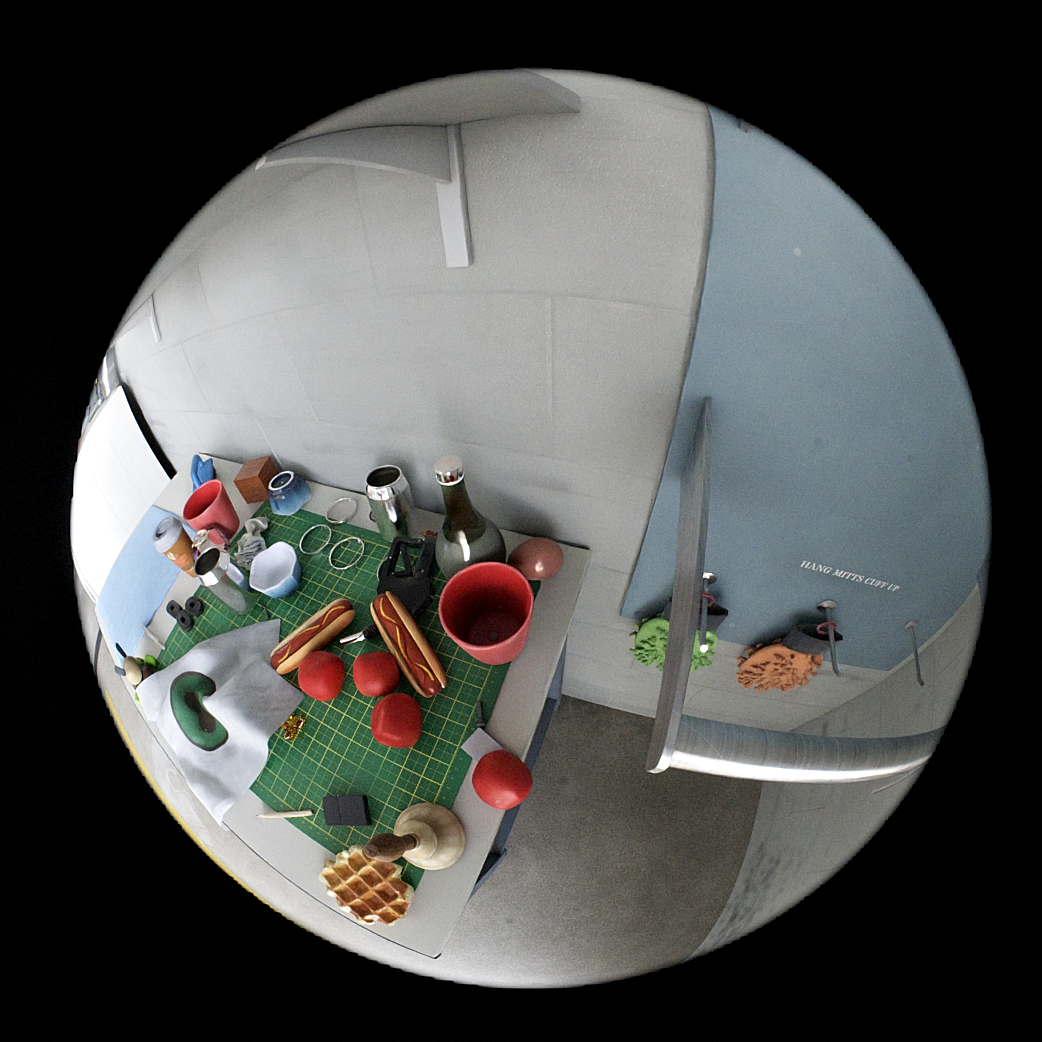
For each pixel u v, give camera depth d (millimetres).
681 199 211
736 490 385
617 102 149
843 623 476
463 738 400
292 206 277
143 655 440
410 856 270
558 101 129
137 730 945
